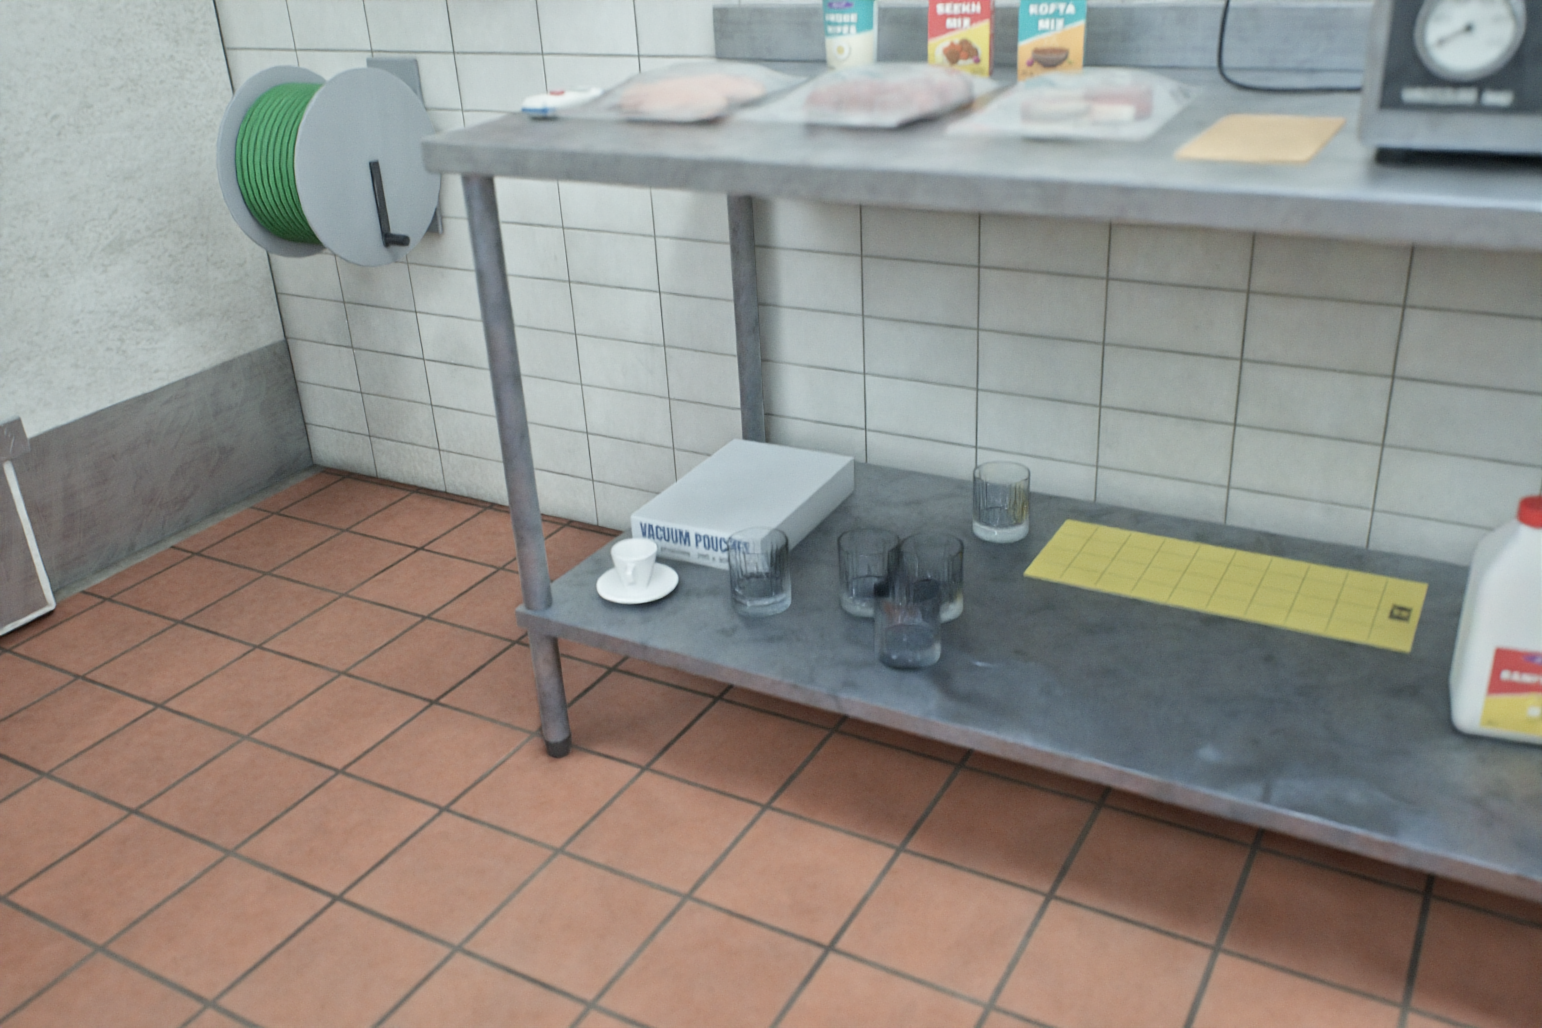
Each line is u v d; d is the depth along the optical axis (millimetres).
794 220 2222
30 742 2127
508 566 2585
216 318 2806
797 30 2064
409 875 1794
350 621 2424
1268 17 1735
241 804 1953
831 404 2329
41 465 2526
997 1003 1541
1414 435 1870
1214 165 1265
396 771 2006
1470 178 1165
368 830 1884
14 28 2347
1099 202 1251
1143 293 1980
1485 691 1496
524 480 1822
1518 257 1721
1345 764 1496
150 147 2609
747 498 2064
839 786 1917
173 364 2736
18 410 2471
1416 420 1861
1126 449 2091
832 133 1517
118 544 2695
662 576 1959
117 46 2516
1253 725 1571
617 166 1503
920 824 1832
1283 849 1749
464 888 1765
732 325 2366
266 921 1728
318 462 3087
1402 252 1786
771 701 2121
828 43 1891
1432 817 1408
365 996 1602
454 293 2666
